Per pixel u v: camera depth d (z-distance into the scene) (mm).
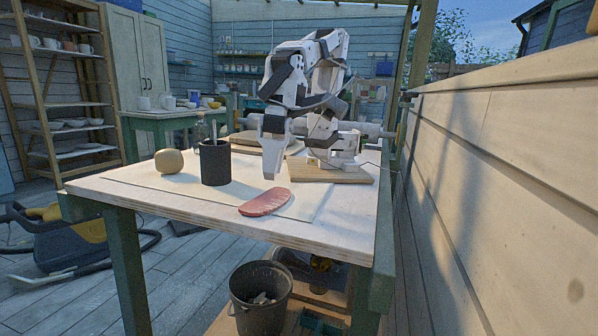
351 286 1118
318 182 469
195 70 4574
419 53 1259
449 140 393
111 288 1298
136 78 3101
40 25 2415
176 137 4308
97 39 2812
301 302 1018
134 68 3059
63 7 2620
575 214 136
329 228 319
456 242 299
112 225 505
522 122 196
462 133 336
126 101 3023
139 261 560
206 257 1573
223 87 4482
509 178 203
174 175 469
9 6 2279
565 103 153
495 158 243
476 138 285
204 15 4593
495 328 191
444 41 6471
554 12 2466
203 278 1400
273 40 4512
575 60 150
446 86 466
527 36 3217
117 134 2884
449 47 6377
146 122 1830
